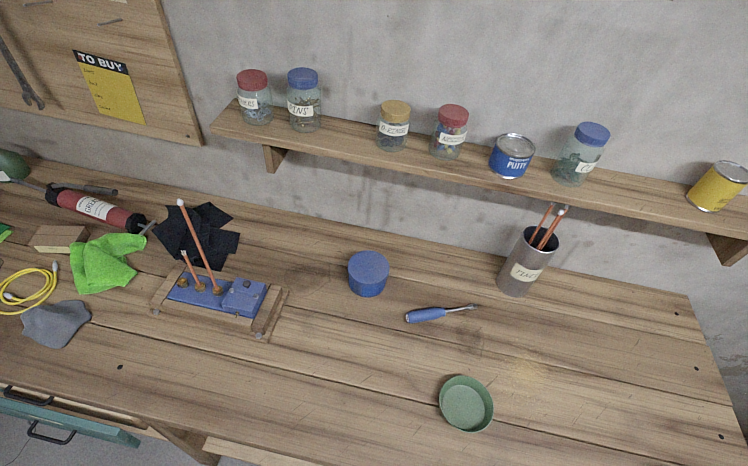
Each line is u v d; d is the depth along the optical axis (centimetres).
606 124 79.2
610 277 112.3
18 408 95.6
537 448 80.4
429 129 88.4
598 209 79.3
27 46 91.3
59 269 98.5
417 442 79.2
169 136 103.5
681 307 107.5
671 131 77.6
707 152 79.3
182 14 80.3
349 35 76.4
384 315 97.8
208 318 88.8
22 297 92.6
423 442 79.3
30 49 91.7
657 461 80.7
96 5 80.2
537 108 79.6
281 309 95.6
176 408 79.5
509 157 76.9
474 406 84.5
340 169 102.8
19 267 97.9
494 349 94.3
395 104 79.2
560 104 78.0
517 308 102.6
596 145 72.6
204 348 88.3
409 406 83.7
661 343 99.4
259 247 108.8
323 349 90.5
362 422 80.8
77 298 93.7
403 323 96.8
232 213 116.2
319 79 84.8
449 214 107.0
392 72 80.2
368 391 85.1
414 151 84.2
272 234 112.2
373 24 73.9
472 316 99.9
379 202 108.9
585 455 80.3
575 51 70.2
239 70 87.2
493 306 102.4
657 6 62.8
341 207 113.6
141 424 103.9
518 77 75.7
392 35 74.7
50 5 82.3
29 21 86.2
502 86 77.7
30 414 95.4
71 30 85.7
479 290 105.4
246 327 88.2
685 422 86.6
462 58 75.2
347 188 107.4
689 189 83.7
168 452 147.9
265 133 83.8
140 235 104.8
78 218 109.9
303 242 111.2
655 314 105.2
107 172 124.2
